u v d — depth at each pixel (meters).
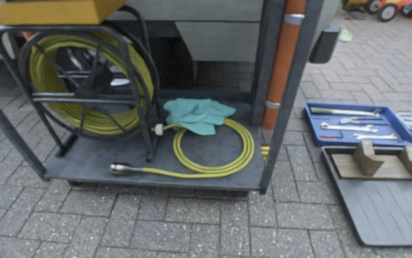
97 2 0.489
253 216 0.796
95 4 0.482
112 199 0.851
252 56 1.006
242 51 0.990
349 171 0.906
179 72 1.590
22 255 0.701
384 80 1.490
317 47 0.938
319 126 1.140
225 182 0.725
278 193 0.863
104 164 0.784
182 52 1.839
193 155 0.812
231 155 0.810
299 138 1.085
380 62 1.687
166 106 1.024
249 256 0.699
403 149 0.930
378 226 0.753
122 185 0.899
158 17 0.901
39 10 0.488
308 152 1.023
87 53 1.143
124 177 0.743
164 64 1.105
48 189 0.884
